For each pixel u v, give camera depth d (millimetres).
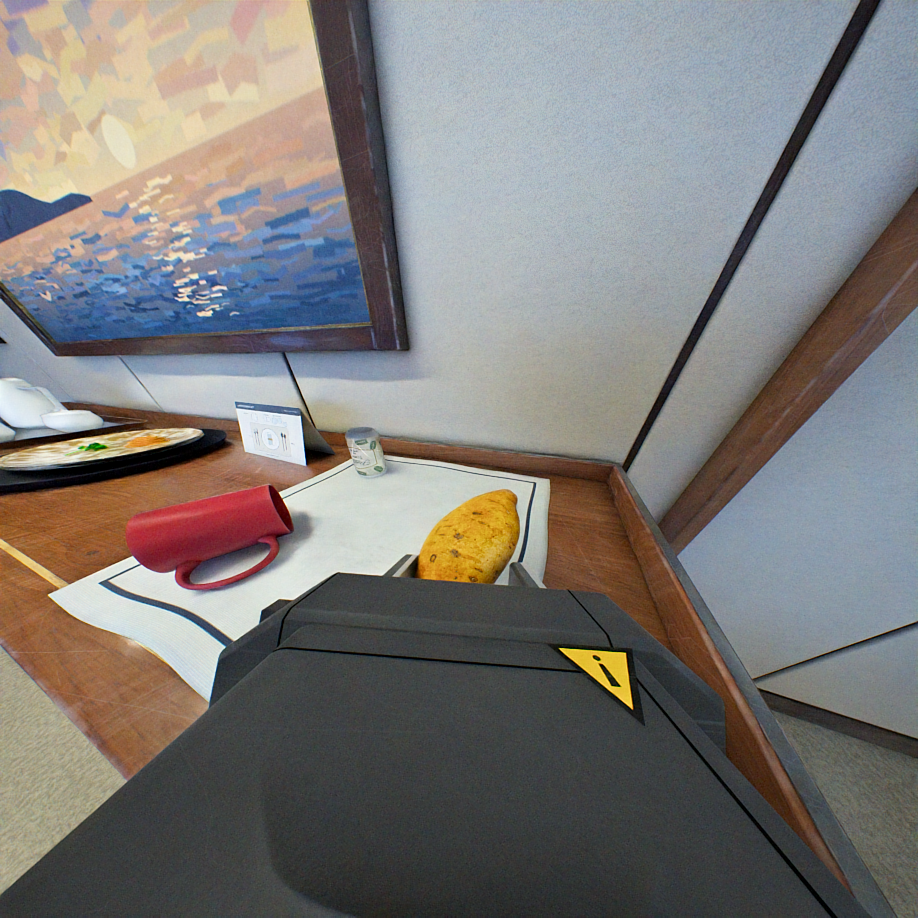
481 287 321
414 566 131
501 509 148
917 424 262
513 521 145
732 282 248
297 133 279
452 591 71
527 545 261
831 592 403
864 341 207
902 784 530
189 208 371
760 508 364
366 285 337
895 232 195
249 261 389
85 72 314
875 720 542
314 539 270
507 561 131
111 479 410
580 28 197
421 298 352
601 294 285
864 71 172
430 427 482
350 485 390
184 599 201
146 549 192
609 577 223
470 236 295
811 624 452
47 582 217
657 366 307
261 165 309
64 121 358
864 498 315
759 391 289
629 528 272
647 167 225
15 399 668
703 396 309
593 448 396
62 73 323
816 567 388
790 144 200
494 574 122
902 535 324
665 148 216
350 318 388
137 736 128
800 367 246
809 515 348
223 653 57
